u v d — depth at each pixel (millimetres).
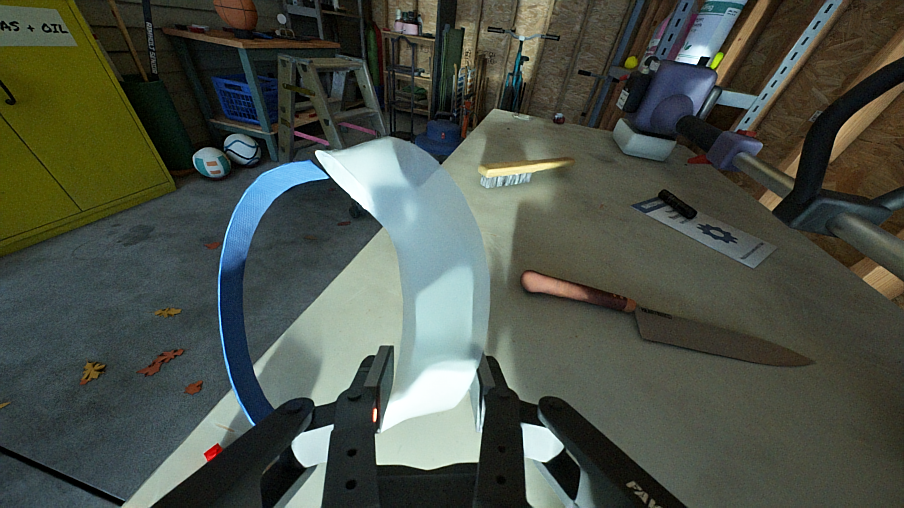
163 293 1146
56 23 1160
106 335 982
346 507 60
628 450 213
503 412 98
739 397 261
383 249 363
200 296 1156
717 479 206
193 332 1032
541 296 332
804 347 321
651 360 280
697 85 714
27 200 1206
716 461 215
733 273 423
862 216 322
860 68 803
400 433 203
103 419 796
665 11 2338
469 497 69
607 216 519
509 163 560
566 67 3441
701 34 979
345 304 287
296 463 92
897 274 268
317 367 233
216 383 908
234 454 77
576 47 3240
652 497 70
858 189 732
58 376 865
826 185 809
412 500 68
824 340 334
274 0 2465
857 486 214
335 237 1570
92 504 667
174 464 174
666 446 219
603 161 782
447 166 609
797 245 525
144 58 1765
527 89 3680
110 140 1400
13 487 672
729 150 498
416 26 3254
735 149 490
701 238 493
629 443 217
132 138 1476
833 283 437
